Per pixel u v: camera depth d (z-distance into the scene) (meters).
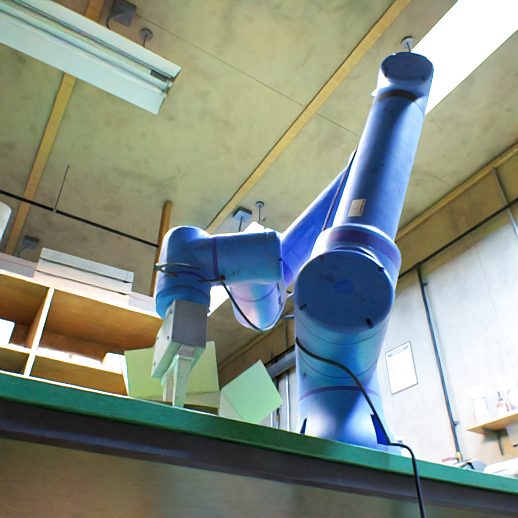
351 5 2.386
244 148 3.102
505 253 2.889
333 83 2.714
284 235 1.101
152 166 3.237
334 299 0.777
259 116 2.907
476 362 2.831
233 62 2.635
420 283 3.339
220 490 0.934
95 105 2.866
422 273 3.408
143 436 0.629
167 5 2.398
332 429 0.844
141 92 2.420
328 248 0.859
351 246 0.839
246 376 1.073
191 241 0.930
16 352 2.047
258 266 0.906
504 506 0.910
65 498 1.015
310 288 0.792
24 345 2.447
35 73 2.705
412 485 0.820
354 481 0.764
